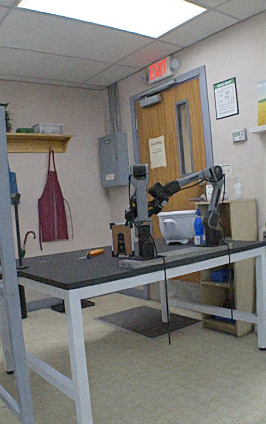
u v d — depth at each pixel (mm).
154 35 2913
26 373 1162
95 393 1964
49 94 3921
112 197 4288
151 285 3843
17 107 3715
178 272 1865
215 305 2960
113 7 2418
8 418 1726
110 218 4340
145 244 1761
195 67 3133
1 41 2760
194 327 2931
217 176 2070
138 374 2169
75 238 4074
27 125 3776
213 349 2449
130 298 4035
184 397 1849
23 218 3738
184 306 2873
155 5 2426
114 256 2159
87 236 4161
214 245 2045
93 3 2343
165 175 3554
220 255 2047
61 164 3994
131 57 3355
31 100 3803
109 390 1990
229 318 2737
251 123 2742
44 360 2465
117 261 1984
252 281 2719
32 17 2445
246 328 2676
